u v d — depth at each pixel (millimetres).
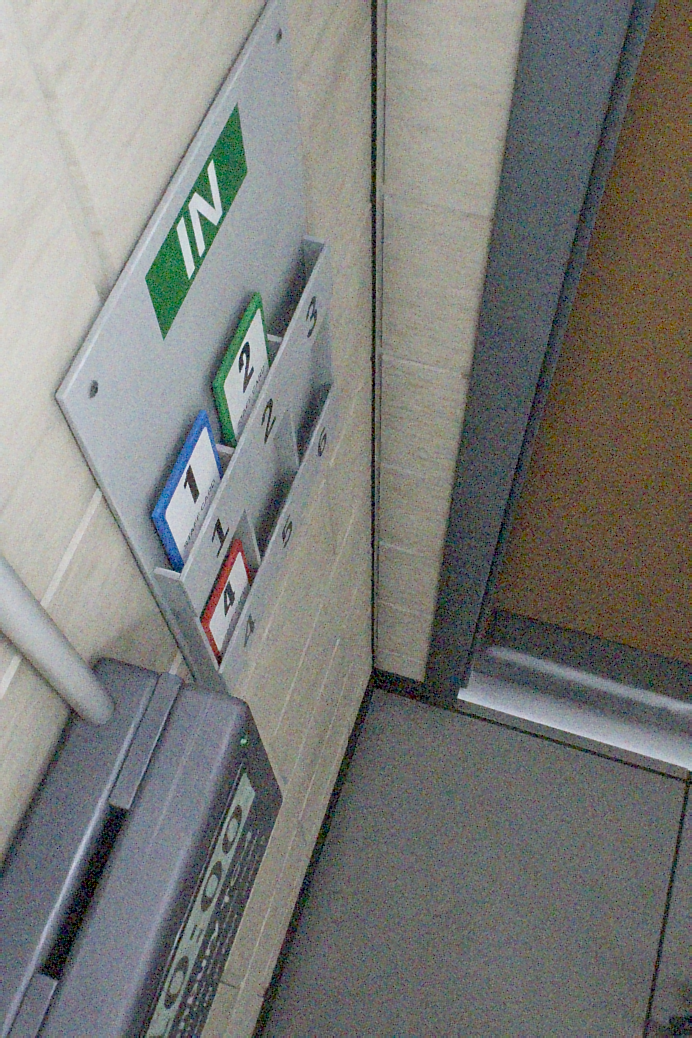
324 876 1677
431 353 909
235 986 1206
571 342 954
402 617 1493
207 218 435
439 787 1740
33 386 341
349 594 1216
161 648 557
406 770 1754
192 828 422
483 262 787
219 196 441
